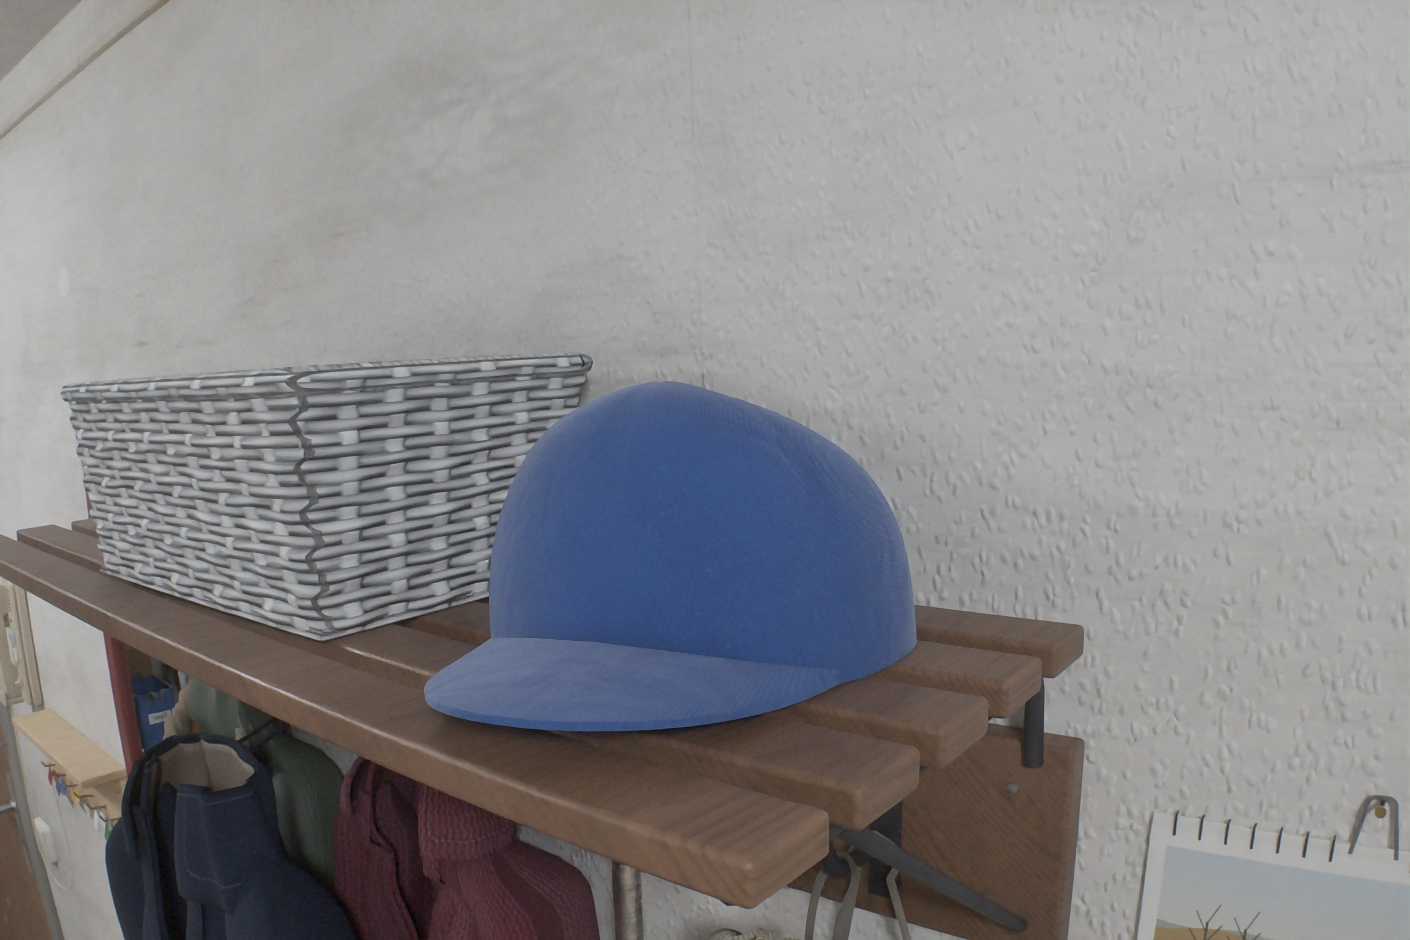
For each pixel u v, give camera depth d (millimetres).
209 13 947
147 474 565
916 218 506
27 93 1365
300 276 866
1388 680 387
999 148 474
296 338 880
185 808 680
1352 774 399
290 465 462
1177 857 450
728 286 584
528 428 571
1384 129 363
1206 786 444
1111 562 465
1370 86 364
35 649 1588
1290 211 394
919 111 497
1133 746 466
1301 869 412
